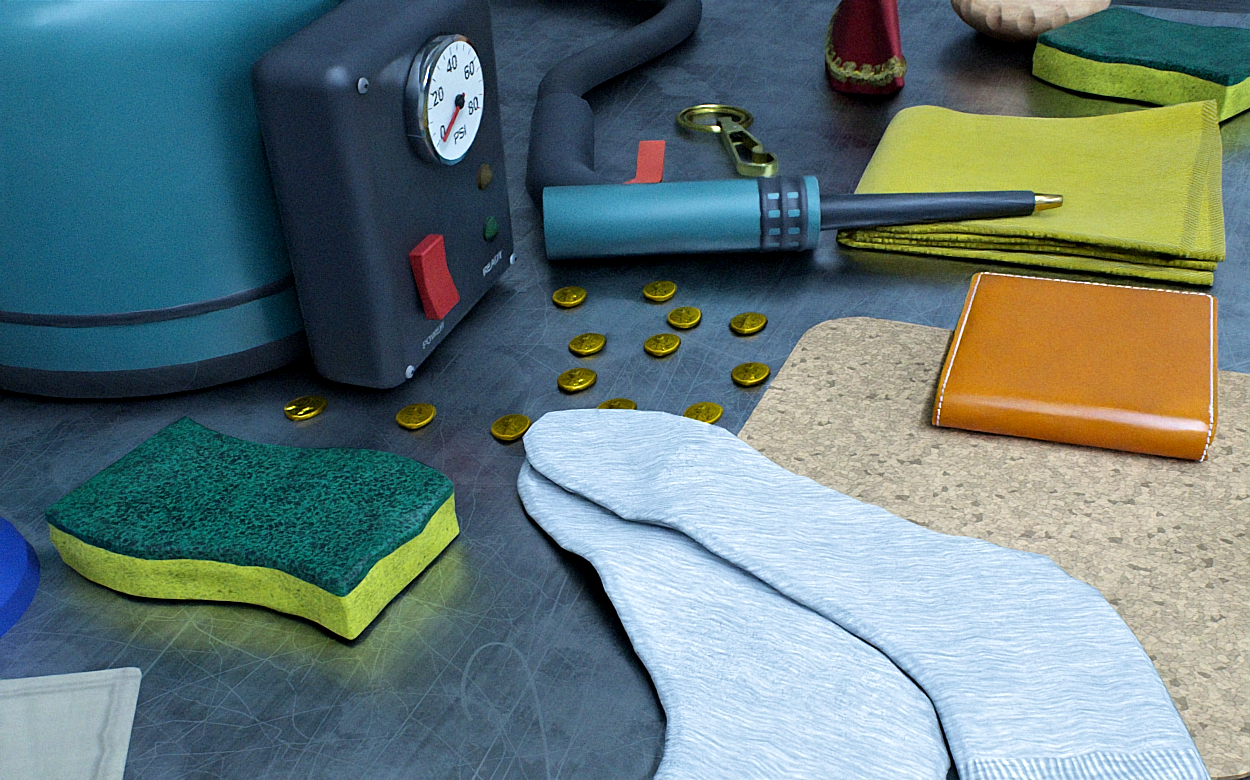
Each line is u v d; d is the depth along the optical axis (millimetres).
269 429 564
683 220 647
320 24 520
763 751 414
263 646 465
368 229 526
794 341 609
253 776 422
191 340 568
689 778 404
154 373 571
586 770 420
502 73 861
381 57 508
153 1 497
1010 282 610
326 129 500
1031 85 824
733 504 492
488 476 536
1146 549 491
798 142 772
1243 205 698
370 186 518
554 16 937
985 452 537
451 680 450
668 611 460
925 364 587
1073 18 845
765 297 640
